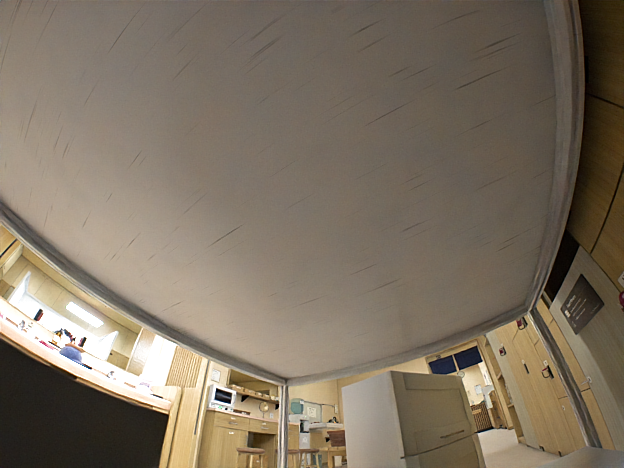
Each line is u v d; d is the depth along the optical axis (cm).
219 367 291.9
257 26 21.7
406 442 69.8
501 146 31.7
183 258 48.7
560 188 33.5
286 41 23.2
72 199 36.2
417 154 33.8
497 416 378.9
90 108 25.3
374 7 20.2
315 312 64.4
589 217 39.3
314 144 32.9
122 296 60.7
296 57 24.6
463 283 58.0
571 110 22.3
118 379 158.4
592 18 14.8
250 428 233.7
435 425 83.8
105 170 33.0
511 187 37.1
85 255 47.9
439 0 18.6
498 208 40.7
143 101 26.4
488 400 431.2
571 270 53.3
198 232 43.7
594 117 26.6
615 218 30.0
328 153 33.9
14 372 6.9
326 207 40.6
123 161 32.3
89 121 26.6
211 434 190.4
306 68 25.6
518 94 25.4
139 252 47.3
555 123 27.3
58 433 7.5
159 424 14.1
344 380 547.8
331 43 23.5
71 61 19.7
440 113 29.1
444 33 21.5
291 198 39.2
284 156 34.1
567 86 20.6
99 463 8.6
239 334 74.6
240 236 44.7
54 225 40.5
